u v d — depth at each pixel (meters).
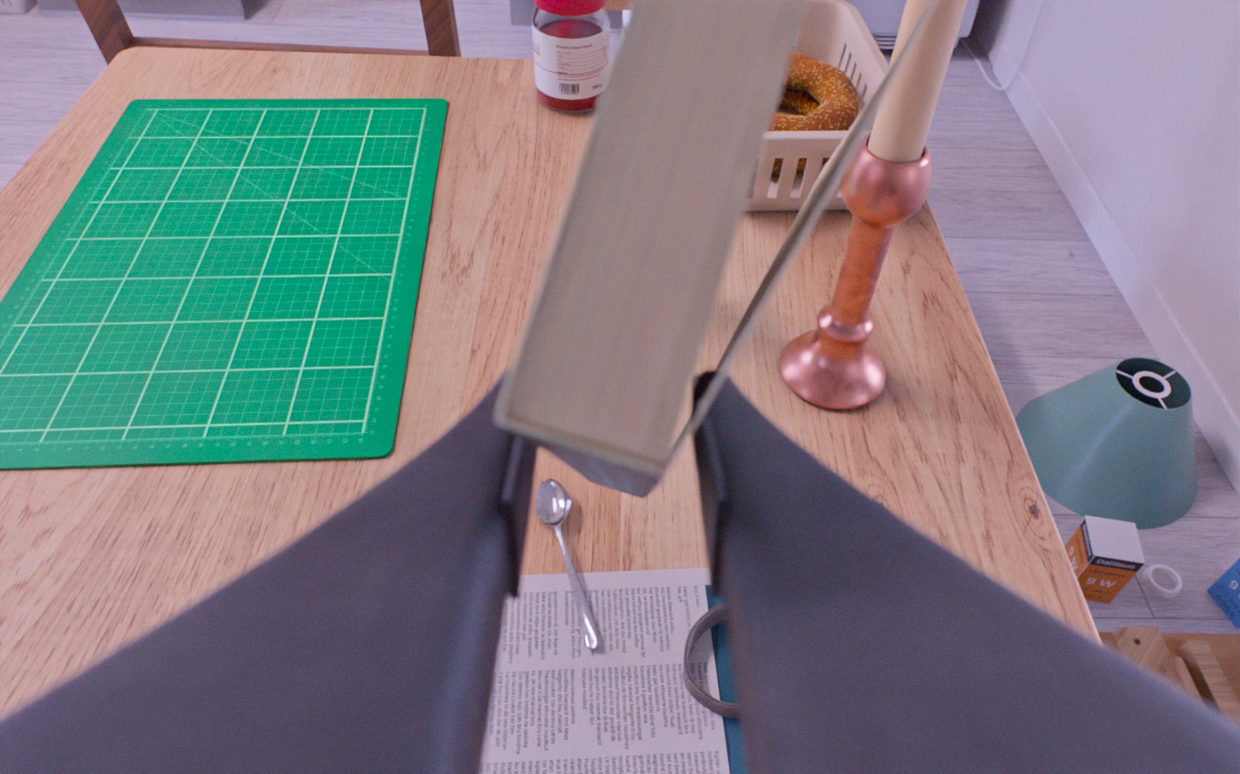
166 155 0.763
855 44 0.811
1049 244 1.973
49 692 0.063
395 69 0.886
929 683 0.064
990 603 0.072
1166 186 1.732
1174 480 1.425
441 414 0.573
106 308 0.628
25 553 0.493
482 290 0.659
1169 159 1.724
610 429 0.068
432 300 0.649
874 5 2.397
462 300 0.651
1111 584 1.311
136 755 0.057
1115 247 1.886
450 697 0.065
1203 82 1.628
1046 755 0.058
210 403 0.570
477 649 0.071
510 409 0.069
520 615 0.476
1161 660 1.257
